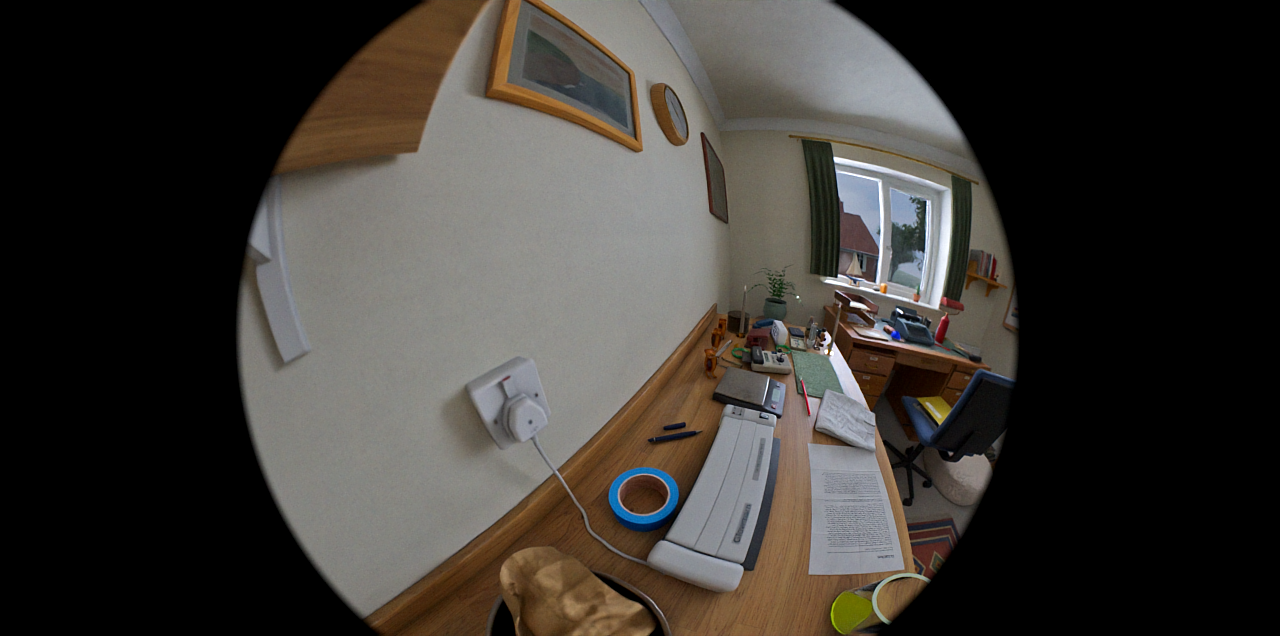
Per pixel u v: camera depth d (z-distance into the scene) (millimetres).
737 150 1255
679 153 558
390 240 98
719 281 1285
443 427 163
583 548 223
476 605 89
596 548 225
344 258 64
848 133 594
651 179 437
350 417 73
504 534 199
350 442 68
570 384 333
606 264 362
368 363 95
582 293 326
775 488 274
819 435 347
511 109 141
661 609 123
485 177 159
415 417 135
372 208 73
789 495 249
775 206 1311
